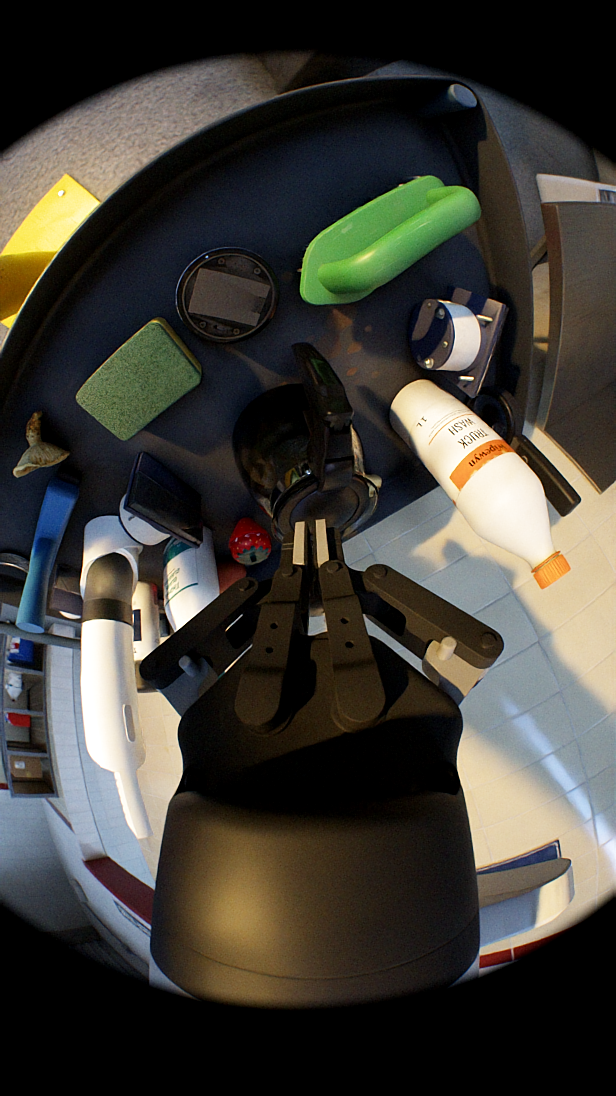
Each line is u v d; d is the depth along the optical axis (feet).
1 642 6.429
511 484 0.586
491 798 0.850
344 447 0.540
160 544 1.247
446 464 0.757
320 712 0.204
